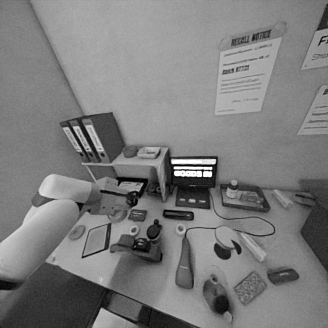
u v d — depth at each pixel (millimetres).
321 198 423
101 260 578
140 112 736
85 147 704
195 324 385
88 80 710
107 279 514
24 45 559
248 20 433
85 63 661
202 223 659
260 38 447
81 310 885
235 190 718
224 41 475
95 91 737
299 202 664
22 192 567
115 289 483
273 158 680
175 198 837
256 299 409
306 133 572
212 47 496
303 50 438
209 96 595
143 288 473
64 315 769
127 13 506
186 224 668
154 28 510
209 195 816
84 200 346
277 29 425
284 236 552
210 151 758
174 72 577
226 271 480
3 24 498
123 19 520
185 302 427
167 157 826
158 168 657
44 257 211
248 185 825
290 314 375
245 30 448
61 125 655
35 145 607
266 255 466
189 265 469
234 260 505
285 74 484
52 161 680
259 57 474
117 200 903
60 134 715
